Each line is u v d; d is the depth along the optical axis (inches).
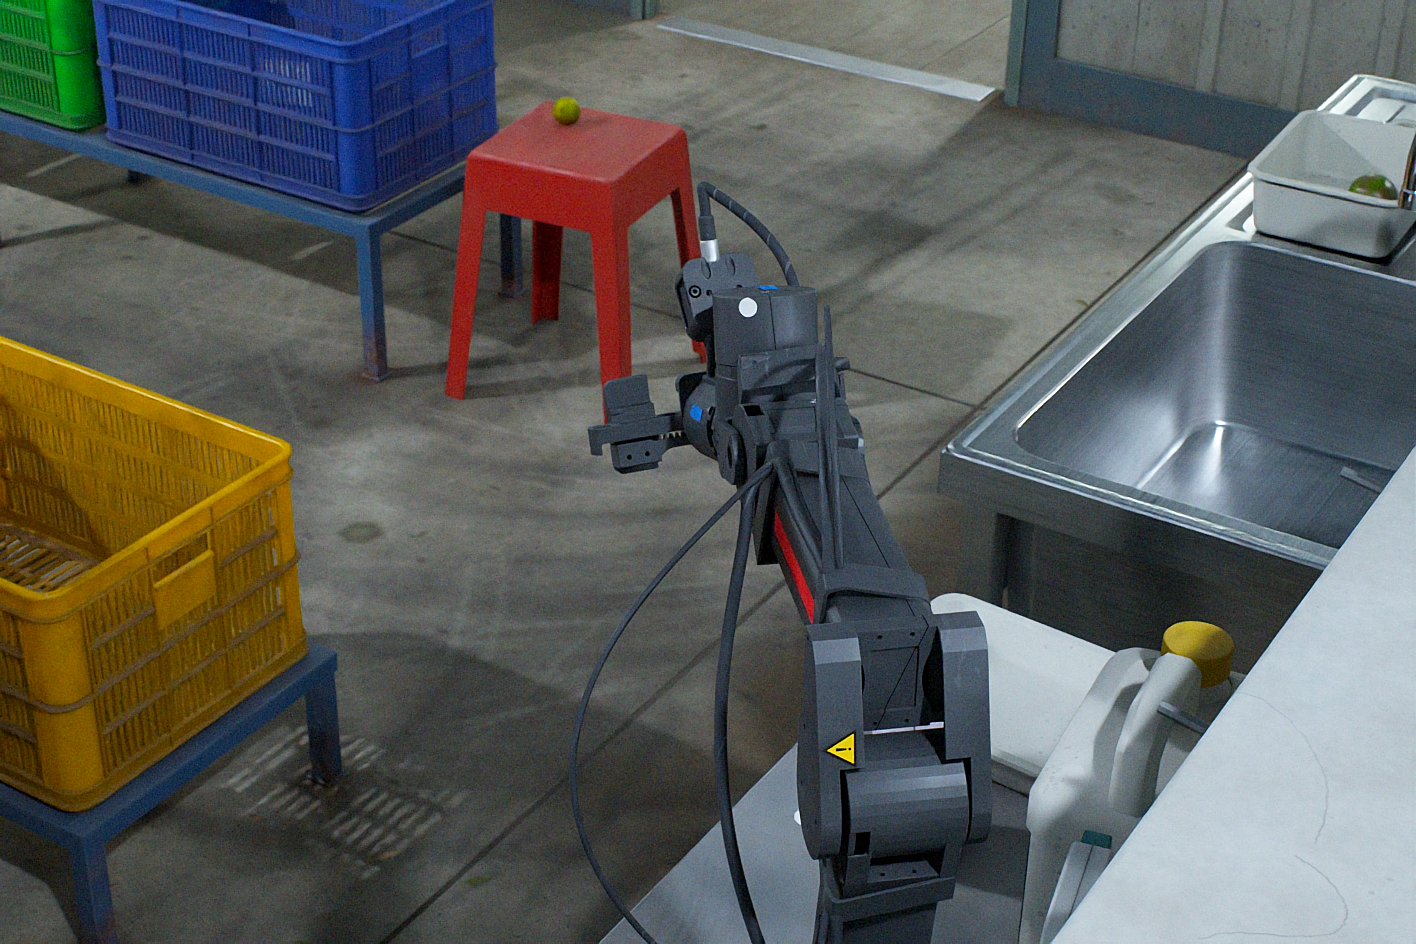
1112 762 53.60
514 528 141.98
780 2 228.65
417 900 112.03
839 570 44.16
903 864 44.38
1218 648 55.55
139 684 105.20
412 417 153.91
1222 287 100.42
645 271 174.35
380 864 114.30
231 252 175.80
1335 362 99.50
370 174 152.51
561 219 147.28
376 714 125.07
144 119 160.28
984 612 72.93
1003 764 66.71
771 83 209.42
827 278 173.93
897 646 43.06
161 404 113.84
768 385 51.81
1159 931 35.31
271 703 112.96
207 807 117.89
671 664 129.72
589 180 145.37
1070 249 179.37
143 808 106.63
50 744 102.93
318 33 169.60
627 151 148.77
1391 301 97.09
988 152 196.20
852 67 212.94
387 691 126.93
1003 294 172.14
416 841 115.88
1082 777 53.15
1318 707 40.47
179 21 153.76
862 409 156.15
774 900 62.93
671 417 56.96
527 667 129.18
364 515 142.95
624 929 61.79
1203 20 192.96
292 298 169.13
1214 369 102.16
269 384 157.53
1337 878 36.48
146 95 159.14
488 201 149.12
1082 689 71.42
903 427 154.09
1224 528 78.75
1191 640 55.82
